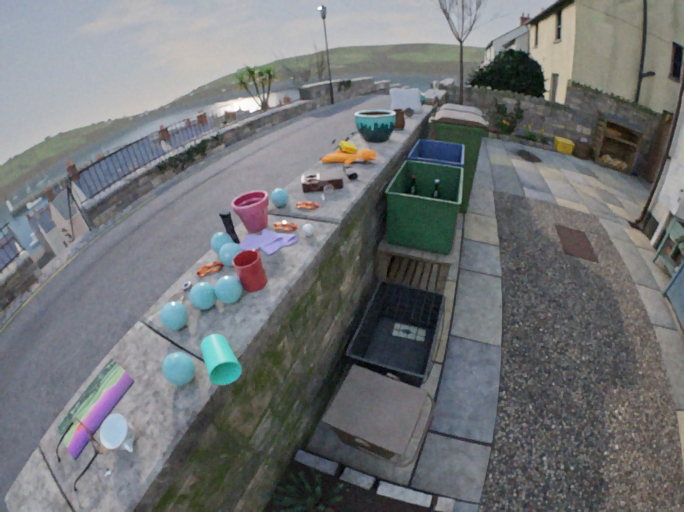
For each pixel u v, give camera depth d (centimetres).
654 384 99.7
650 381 102.7
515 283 195.1
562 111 438.3
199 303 69.8
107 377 56.4
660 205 189.9
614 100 344.5
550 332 155.7
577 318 159.0
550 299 177.2
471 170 242.4
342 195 120.2
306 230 94.7
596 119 399.8
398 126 205.0
